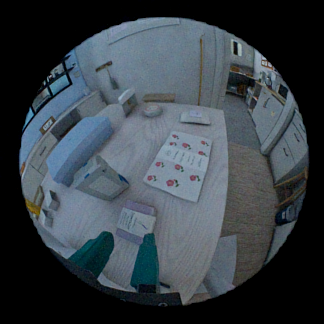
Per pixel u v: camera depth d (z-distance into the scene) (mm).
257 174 949
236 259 497
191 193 167
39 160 602
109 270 100
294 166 461
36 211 115
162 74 854
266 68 825
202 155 211
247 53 1139
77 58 643
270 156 975
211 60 567
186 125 301
